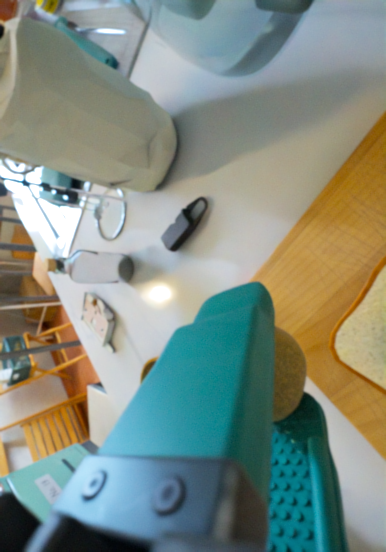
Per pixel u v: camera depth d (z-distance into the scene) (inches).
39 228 21.55
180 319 10.35
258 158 8.05
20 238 99.08
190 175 10.02
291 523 2.71
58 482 15.61
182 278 10.29
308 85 6.98
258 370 2.02
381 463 5.78
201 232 9.63
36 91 6.24
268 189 7.83
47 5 19.91
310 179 6.98
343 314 5.76
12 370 73.80
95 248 15.12
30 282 106.08
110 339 13.94
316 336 6.16
